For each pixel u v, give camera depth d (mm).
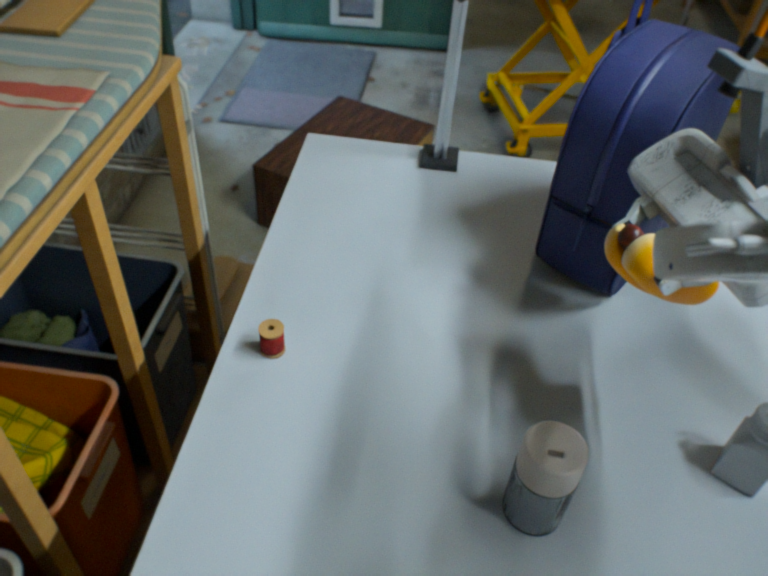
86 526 1059
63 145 804
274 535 642
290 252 938
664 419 764
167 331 1284
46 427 1198
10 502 805
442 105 1045
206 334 1479
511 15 3484
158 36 1051
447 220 1009
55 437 1141
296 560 626
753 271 418
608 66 761
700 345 850
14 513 824
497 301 889
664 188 659
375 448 717
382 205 1028
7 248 708
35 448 1130
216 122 2580
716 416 771
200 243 1314
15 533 972
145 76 975
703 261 430
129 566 1253
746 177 616
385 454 713
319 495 675
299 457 705
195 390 1535
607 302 898
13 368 1119
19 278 1414
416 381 786
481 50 3164
